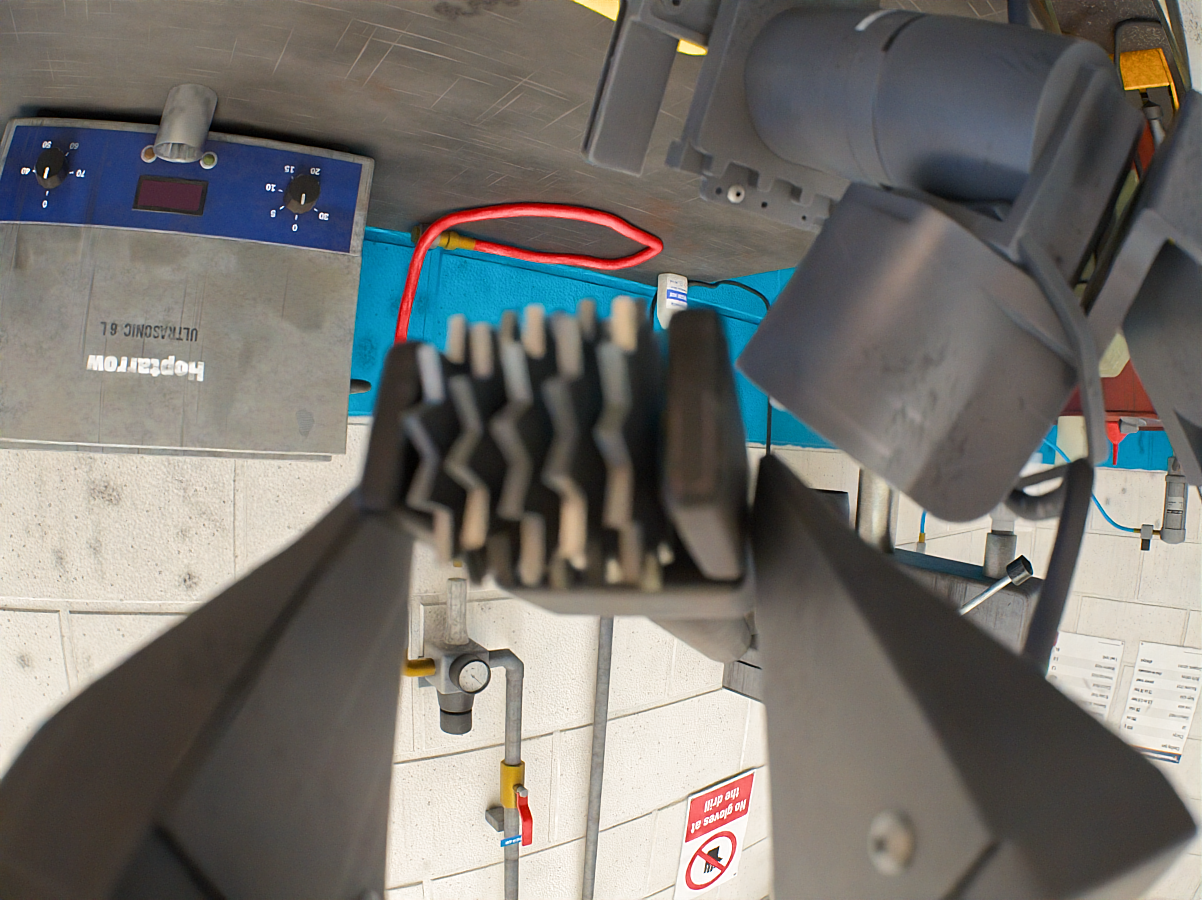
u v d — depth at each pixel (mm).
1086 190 102
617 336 71
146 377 388
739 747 1189
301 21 296
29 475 507
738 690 1061
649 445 77
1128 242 91
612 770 997
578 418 69
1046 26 236
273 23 293
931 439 121
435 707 811
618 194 594
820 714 68
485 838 857
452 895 823
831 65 142
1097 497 1764
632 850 1036
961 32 110
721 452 64
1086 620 1753
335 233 467
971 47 106
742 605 109
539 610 902
